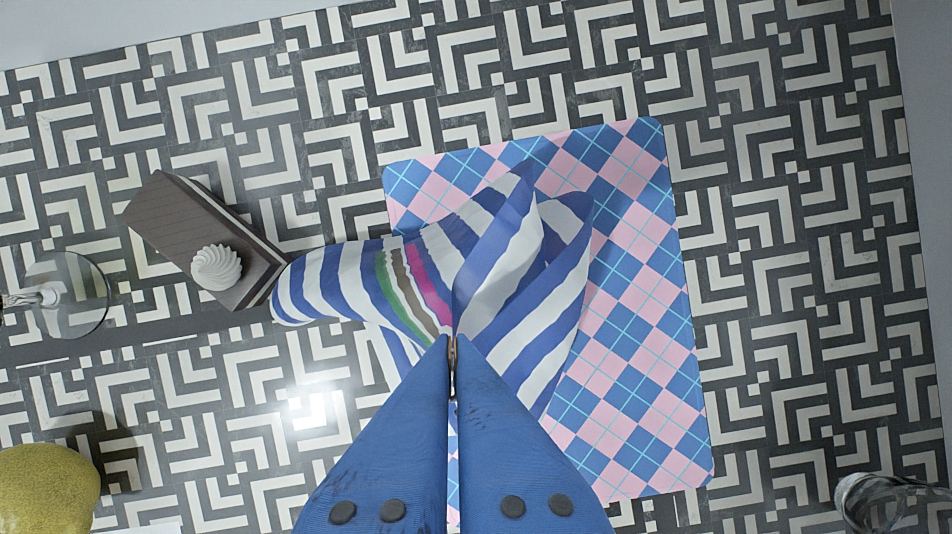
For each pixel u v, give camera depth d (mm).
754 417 321
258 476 326
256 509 327
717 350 318
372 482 67
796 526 325
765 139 310
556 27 307
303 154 313
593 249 313
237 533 328
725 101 309
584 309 315
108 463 326
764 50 307
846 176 311
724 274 315
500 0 306
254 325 319
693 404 318
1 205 316
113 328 320
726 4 305
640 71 308
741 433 322
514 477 69
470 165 310
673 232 312
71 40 291
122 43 304
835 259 314
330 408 322
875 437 321
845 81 308
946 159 287
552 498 63
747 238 314
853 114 309
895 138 309
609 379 318
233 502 327
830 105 309
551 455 76
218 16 294
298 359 321
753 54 307
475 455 77
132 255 317
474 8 306
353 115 311
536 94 309
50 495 275
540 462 73
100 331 320
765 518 325
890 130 309
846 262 314
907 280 315
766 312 317
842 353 318
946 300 302
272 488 326
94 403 323
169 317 319
